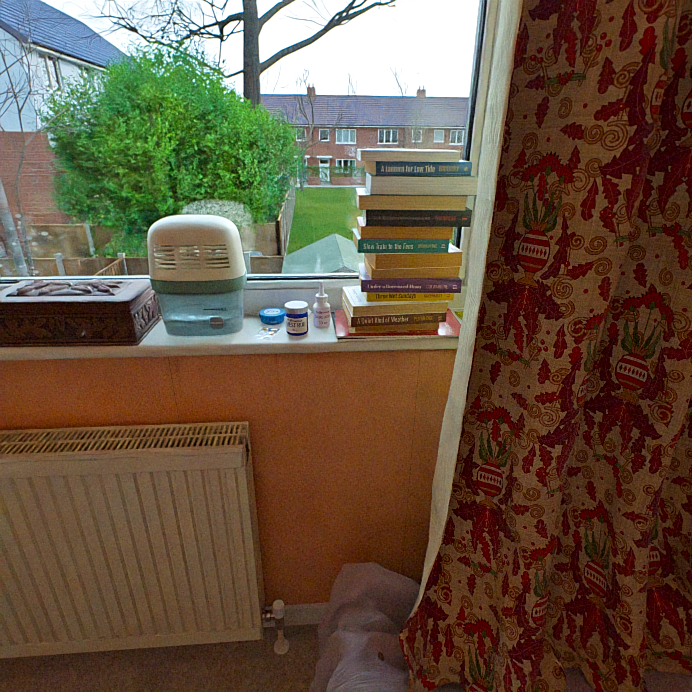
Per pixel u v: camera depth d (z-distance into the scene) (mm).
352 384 1009
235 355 958
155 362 950
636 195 645
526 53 690
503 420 825
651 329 779
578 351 716
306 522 1164
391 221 856
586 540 910
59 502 941
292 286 1046
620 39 589
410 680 800
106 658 1214
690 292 711
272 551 1196
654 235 752
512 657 817
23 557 988
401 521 1189
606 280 682
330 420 1043
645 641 838
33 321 868
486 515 875
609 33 596
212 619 1123
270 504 1130
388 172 812
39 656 1217
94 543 984
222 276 879
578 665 868
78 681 1163
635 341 801
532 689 803
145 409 993
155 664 1202
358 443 1076
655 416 778
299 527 1169
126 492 944
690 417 889
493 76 665
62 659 1211
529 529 808
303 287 1050
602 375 846
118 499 941
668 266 746
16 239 972
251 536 1012
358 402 1029
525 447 790
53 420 987
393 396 1030
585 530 911
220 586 1076
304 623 1300
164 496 947
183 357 950
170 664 1202
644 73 583
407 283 899
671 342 741
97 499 937
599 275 680
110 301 855
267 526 1159
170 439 942
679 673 849
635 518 824
